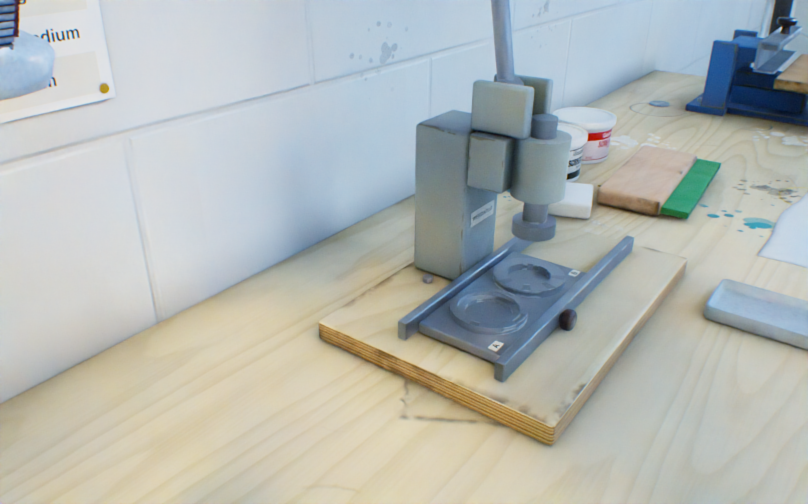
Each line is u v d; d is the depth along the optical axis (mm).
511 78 524
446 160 556
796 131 1092
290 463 429
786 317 578
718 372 515
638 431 456
